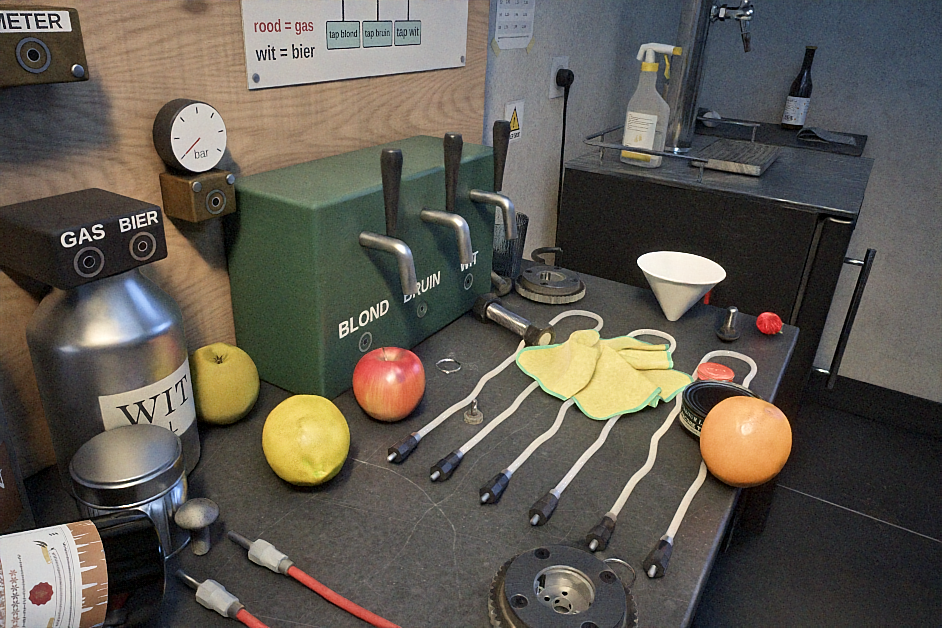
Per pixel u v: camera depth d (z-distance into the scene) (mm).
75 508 570
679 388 781
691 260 981
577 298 1001
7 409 568
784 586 1583
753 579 1598
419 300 833
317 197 654
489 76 1221
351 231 686
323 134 804
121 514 460
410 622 484
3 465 470
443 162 814
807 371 1381
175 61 617
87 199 546
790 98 1994
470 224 893
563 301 989
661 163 1533
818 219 1319
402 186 741
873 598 1564
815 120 2059
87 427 536
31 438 592
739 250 1369
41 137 535
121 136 591
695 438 696
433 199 801
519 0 1240
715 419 617
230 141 692
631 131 1475
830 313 2220
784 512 1816
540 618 460
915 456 2078
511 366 824
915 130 1939
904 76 1911
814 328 1345
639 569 540
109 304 521
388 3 839
